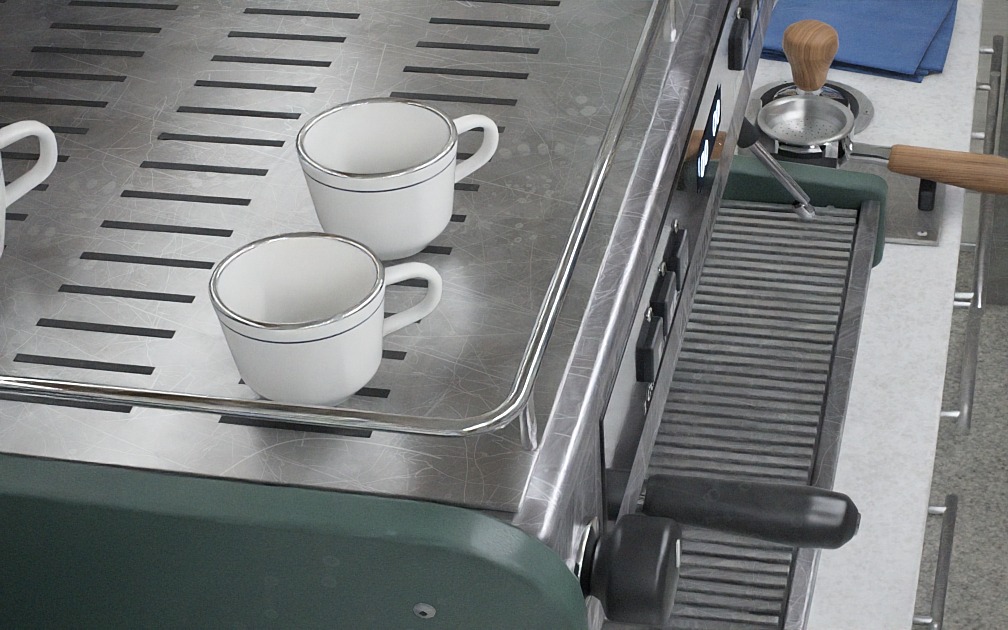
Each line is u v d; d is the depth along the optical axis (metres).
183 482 0.762
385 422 0.741
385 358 0.827
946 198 1.656
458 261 0.875
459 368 0.820
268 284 0.813
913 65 1.797
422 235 0.865
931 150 1.619
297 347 0.767
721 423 1.299
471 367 0.820
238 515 0.748
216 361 0.831
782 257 1.432
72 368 0.832
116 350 0.840
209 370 0.827
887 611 1.305
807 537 1.016
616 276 0.866
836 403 1.305
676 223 0.955
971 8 1.893
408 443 0.786
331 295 0.818
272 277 0.812
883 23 1.858
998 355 2.874
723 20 1.062
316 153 0.873
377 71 0.999
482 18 1.034
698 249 1.062
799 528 1.015
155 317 0.856
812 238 1.450
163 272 0.880
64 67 1.020
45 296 0.871
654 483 1.026
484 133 0.885
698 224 1.039
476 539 0.736
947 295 1.557
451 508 0.746
